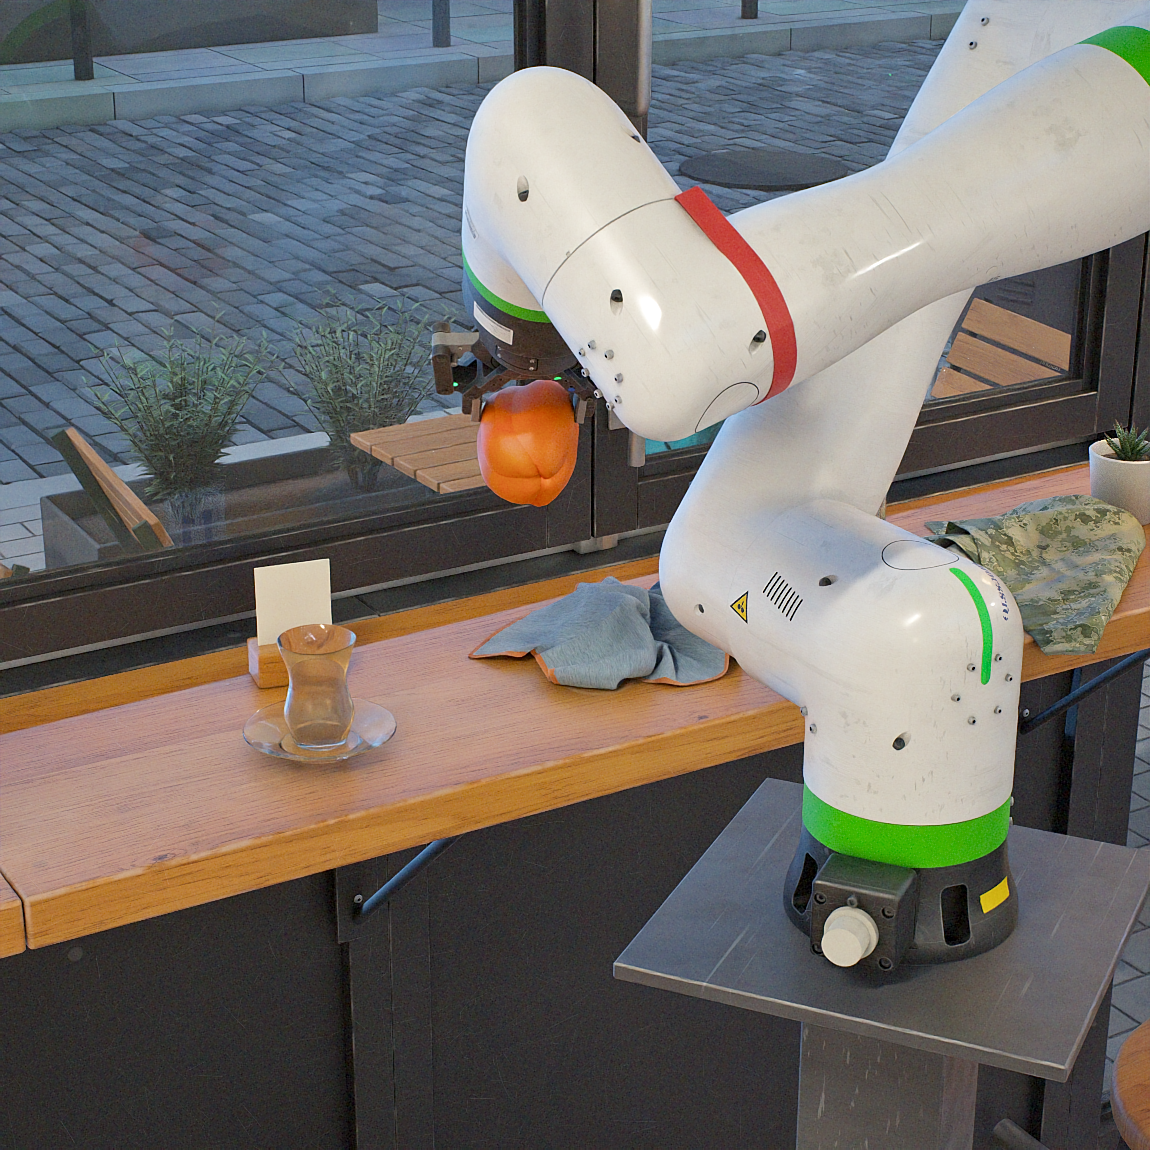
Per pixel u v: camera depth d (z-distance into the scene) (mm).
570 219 1321
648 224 1315
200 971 2050
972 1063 1646
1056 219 1400
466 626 1982
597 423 2062
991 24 1614
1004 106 1408
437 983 2189
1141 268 2339
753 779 2311
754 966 1519
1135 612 2016
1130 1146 1864
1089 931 1561
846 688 1483
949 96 1619
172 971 2035
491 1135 2283
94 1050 2020
